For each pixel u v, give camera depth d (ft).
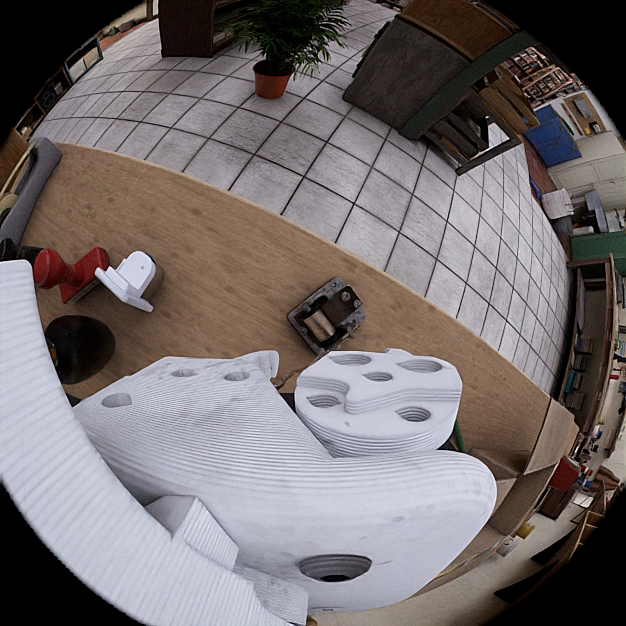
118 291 0.357
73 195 0.437
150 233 0.529
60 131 1.986
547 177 6.346
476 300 4.539
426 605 0.619
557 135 4.105
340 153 3.779
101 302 0.496
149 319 0.536
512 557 0.955
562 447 0.668
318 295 0.598
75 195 0.441
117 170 0.483
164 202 0.534
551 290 5.724
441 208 4.299
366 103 3.654
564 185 6.035
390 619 0.515
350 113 3.824
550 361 5.821
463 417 0.780
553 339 5.835
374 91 3.245
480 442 0.824
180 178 0.541
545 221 5.774
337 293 0.584
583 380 5.172
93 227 0.476
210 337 0.576
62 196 0.420
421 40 1.566
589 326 5.595
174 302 0.552
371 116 3.935
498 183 4.920
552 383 6.022
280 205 3.562
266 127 3.457
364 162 3.887
